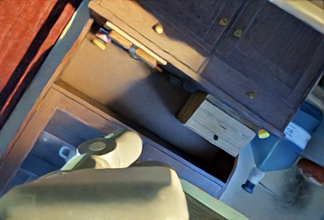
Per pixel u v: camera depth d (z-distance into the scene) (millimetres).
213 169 1808
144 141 1491
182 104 1757
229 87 1382
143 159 1505
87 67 1610
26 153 1383
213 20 1315
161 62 1313
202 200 114
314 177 1763
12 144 1362
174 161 1543
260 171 1726
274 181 2007
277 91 1437
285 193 2041
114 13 1223
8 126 1600
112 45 1618
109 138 194
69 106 1387
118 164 188
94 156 173
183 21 1287
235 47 1356
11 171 1381
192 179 1581
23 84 1579
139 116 1715
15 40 1681
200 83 1332
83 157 172
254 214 2016
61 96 1373
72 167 163
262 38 1378
